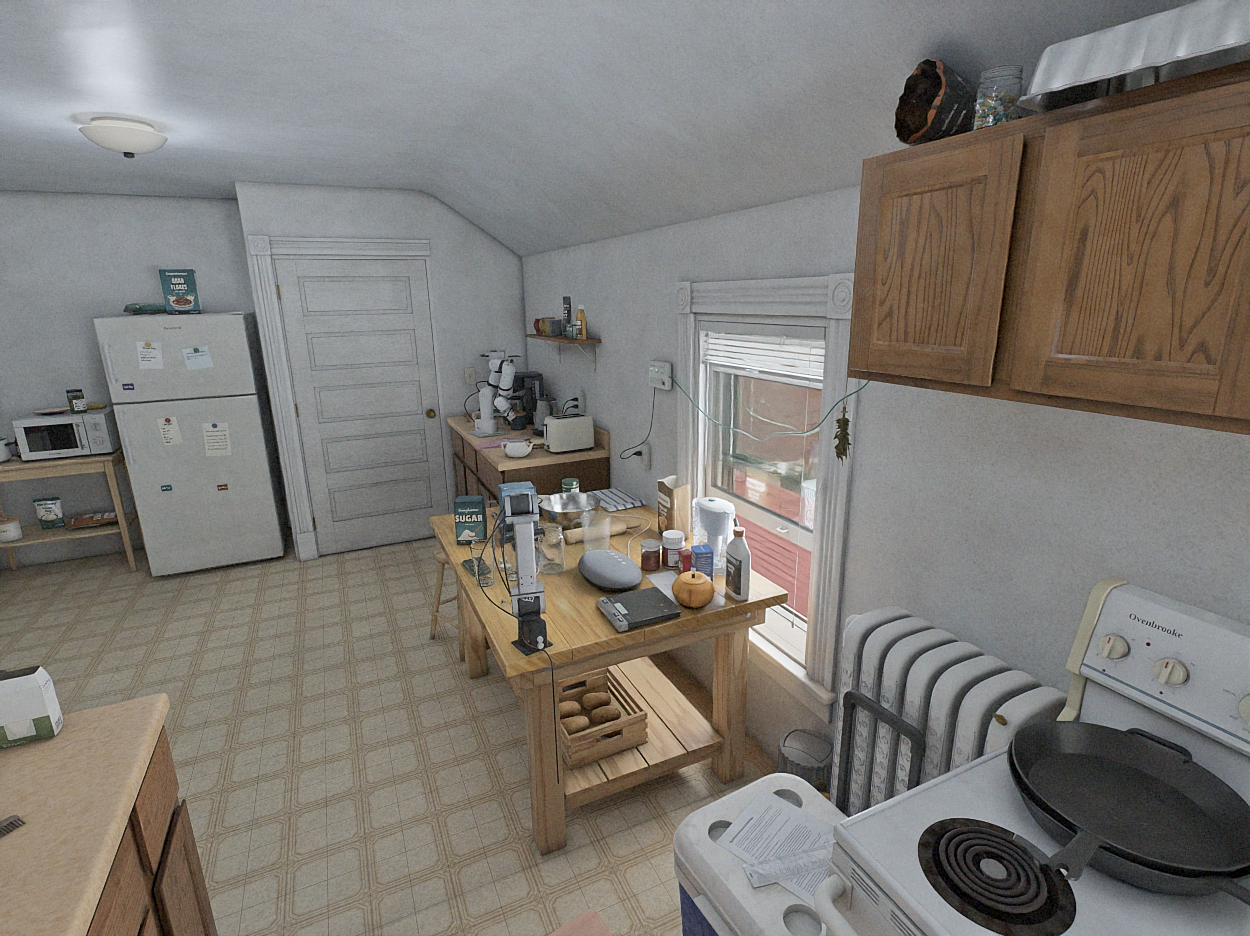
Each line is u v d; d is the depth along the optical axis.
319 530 4.433
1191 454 1.130
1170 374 0.872
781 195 1.983
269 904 1.901
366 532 4.573
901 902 0.883
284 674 3.071
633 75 1.799
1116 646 1.111
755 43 1.440
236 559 4.278
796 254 1.985
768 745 2.475
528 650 1.788
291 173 3.582
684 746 2.245
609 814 2.208
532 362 4.671
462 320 4.517
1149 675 1.079
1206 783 0.987
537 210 3.390
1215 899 0.869
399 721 2.714
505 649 1.808
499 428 4.182
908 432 1.682
